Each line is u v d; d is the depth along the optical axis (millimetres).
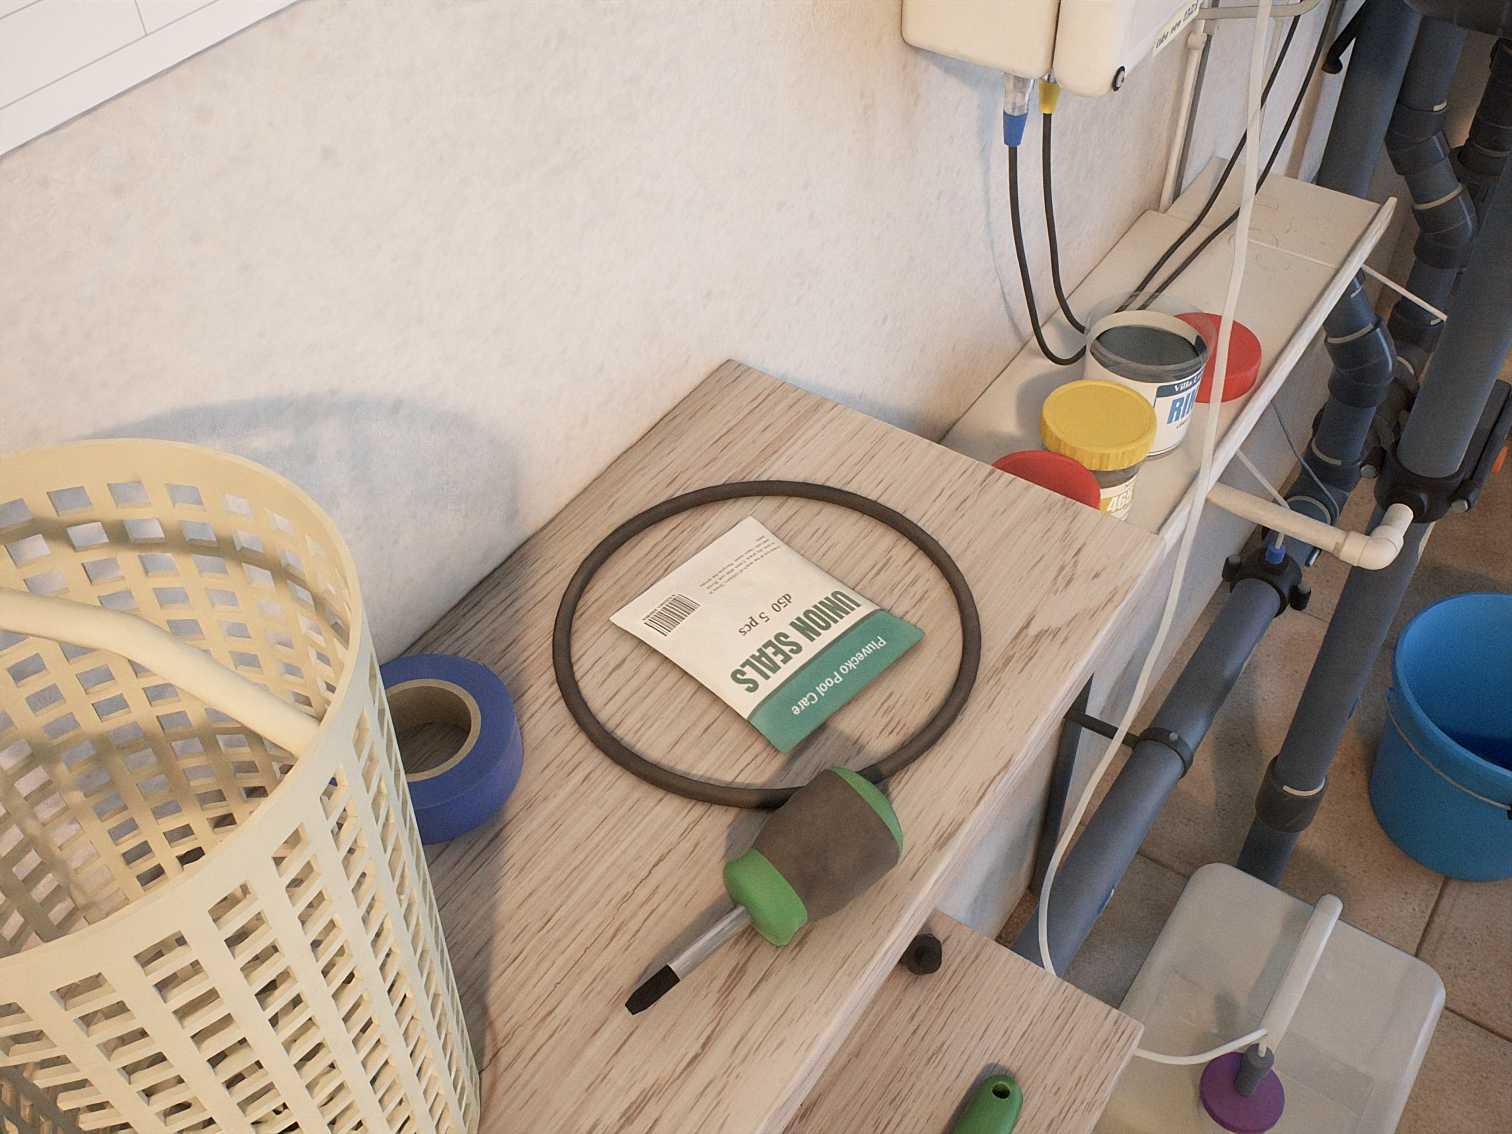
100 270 344
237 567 311
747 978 415
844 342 708
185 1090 255
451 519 500
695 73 515
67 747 337
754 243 597
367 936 276
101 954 218
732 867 412
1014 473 751
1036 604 512
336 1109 294
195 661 233
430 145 419
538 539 541
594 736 471
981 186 774
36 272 330
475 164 438
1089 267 989
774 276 623
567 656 495
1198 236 1017
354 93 388
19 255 325
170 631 327
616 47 472
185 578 316
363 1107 303
